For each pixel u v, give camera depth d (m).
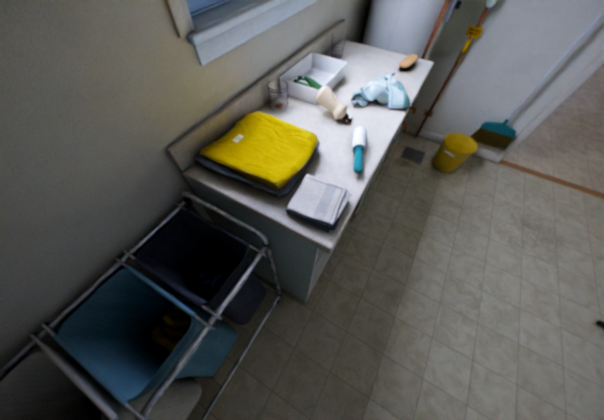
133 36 0.502
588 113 2.599
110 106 0.522
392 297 1.427
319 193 0.680
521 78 1.626
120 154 0.587
